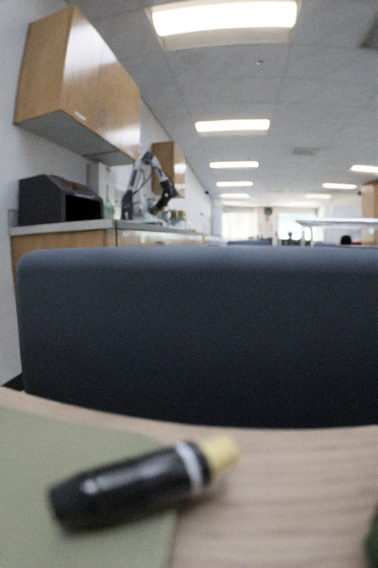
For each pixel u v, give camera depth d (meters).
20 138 1.210
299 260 0.115
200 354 0.124
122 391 0.133
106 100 1.500
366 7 1.175
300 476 0.059
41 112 1.093
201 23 1.655
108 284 0.133
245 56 2.089
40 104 1.088
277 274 0.115
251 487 0.058
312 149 4.741
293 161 5.684
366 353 0.106
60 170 1.609
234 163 6.263
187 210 6.255
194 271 0.124
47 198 1.173
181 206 5.561
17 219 1.249
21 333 0.150
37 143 1.352
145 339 0.130
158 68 2.320
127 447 0.069
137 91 2.000
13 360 1.234
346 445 0.068
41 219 1.198
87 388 0.138
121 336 0.133
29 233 1.182
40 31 1.026
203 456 0.053
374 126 3.253
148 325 0.129
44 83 1.068
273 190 9.705
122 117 1.765
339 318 0.109
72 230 1.146
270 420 0.117
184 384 0.126
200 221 8.557
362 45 1.623
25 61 1.069
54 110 1.079
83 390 0.139
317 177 7.050
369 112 2.859
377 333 0.105
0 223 1.152
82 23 1.080
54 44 1.026
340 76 2.192
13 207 1.232
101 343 0.135
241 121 3.841
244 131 4.193
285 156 5.355
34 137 1.318
